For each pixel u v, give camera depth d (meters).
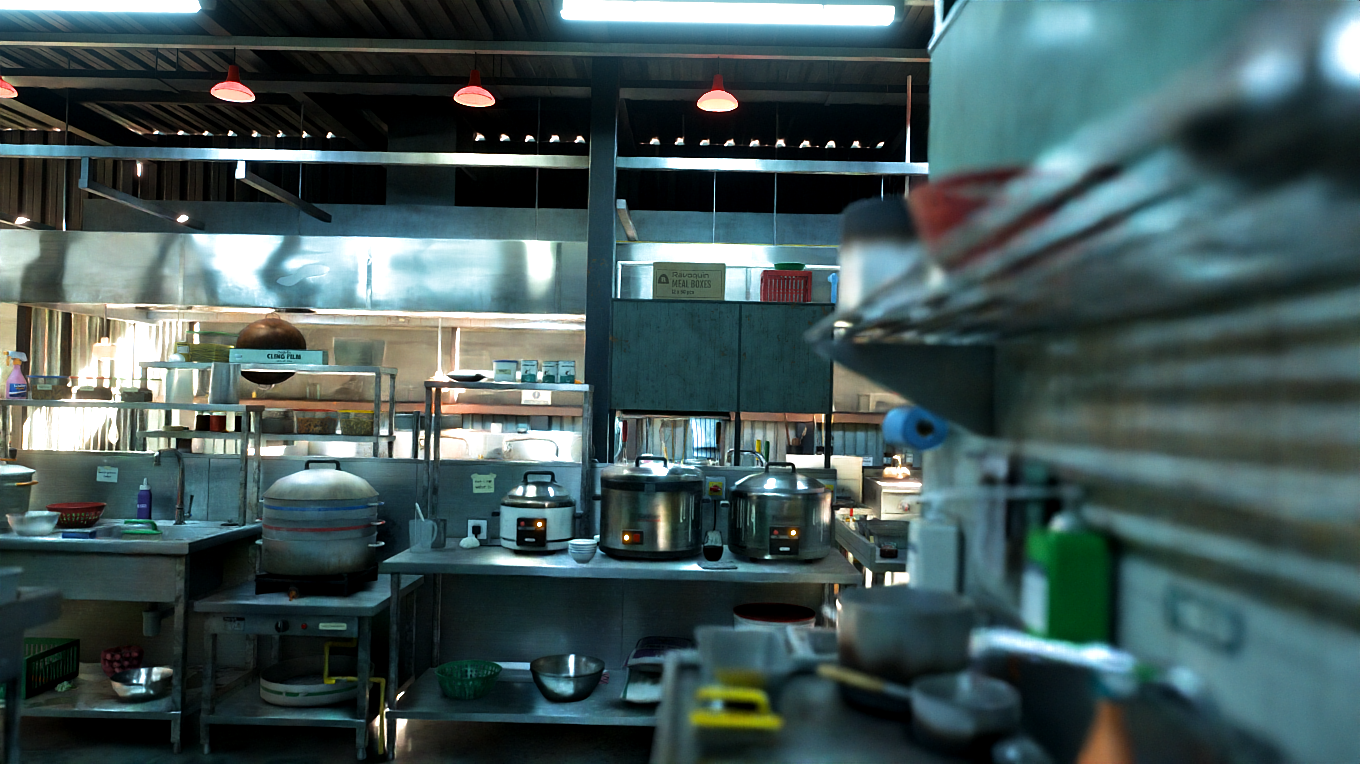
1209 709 0.984
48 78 5.268
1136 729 1.282
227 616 3.759
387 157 5.028
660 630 4.450
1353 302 0.910
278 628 3.717
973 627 1.834
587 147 7.527
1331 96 0.463
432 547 4.111
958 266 1.158
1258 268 0.998
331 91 5.375
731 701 1.729
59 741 3.887
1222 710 0.980
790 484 3.935
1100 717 1.228
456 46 4.800
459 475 4.473
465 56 5.704
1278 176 0.620
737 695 1.624
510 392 9.869
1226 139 0.557
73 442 6.776
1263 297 1.055
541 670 4.081
